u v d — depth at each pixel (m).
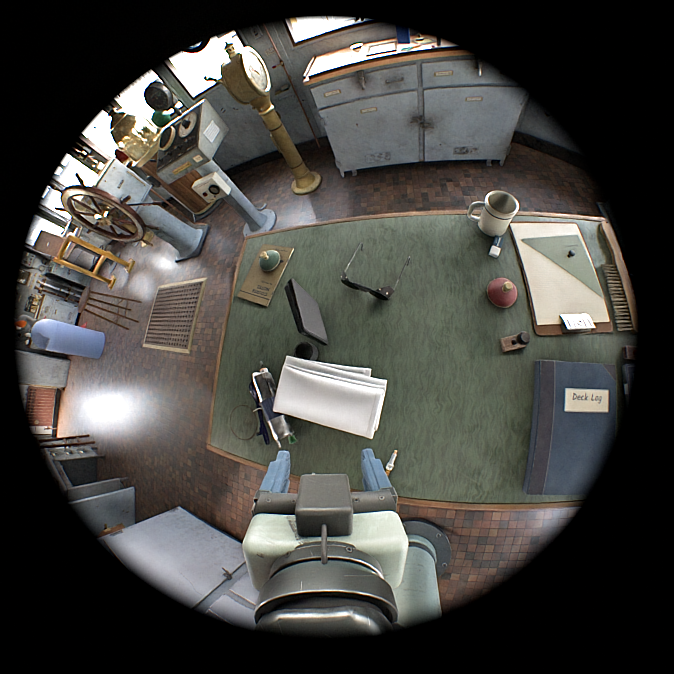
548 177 1.187
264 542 0.091
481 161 1.401
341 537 0.096
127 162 1.736
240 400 0.588
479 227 0.482
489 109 0.953
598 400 0.287
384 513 0.112
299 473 0.484
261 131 1.904
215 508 1.415
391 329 0.504
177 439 1.704
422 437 0.423
